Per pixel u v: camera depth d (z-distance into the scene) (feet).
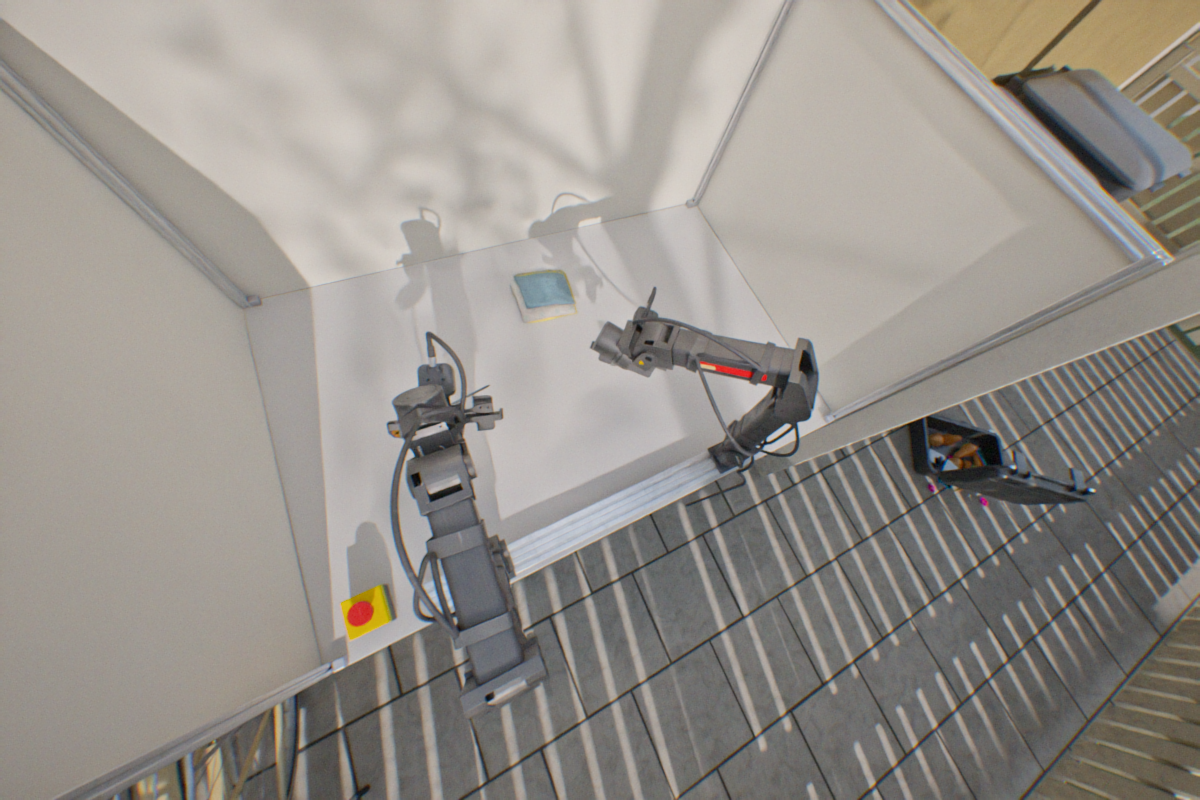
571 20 2.475
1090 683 6.224
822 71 2.934
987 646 6.136
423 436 1.688
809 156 3.234
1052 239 2.182
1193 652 6.153
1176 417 8.909
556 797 4.536
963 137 2.367
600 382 3.537
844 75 2.815
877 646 5.825
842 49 2.773
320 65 2.148
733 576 5.810
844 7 2.680
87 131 1.985
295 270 3.160
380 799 4.255
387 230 3.204
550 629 5.129
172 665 1.514
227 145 2.277
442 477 1.573
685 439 3.487
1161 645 6.510
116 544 1.474
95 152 2.046
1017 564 6.767
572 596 5.320
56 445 1.394
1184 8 7.216
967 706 5.746
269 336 3.145
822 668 5.572
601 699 4.956
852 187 3.019
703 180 4.306
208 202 2.485
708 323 4.004
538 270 3.857
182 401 2.105
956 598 6.329
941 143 2.466
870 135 2.796
